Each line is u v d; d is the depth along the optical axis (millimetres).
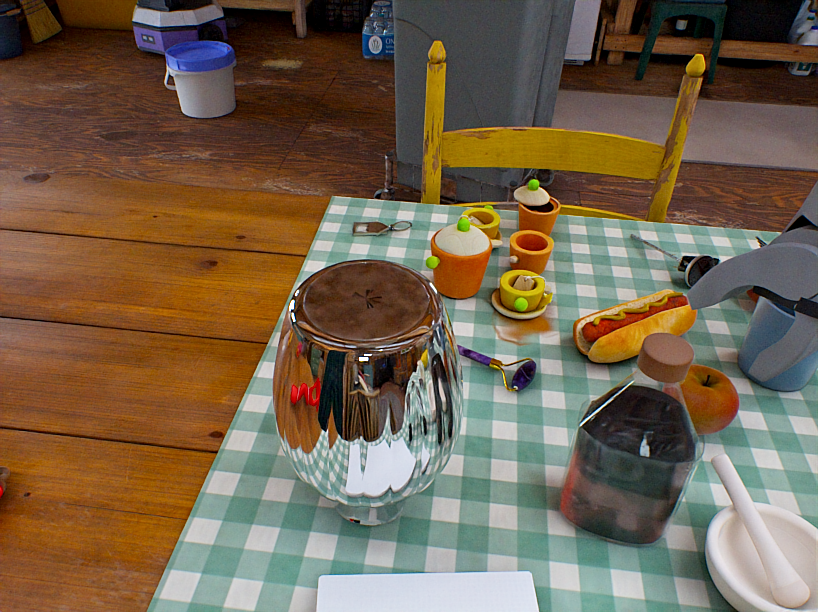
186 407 675
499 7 1892
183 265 872
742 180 2764
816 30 3685
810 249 504
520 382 690
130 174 2682
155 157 2807
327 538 561
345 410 438
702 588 534
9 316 783
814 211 505
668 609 519
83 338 754
